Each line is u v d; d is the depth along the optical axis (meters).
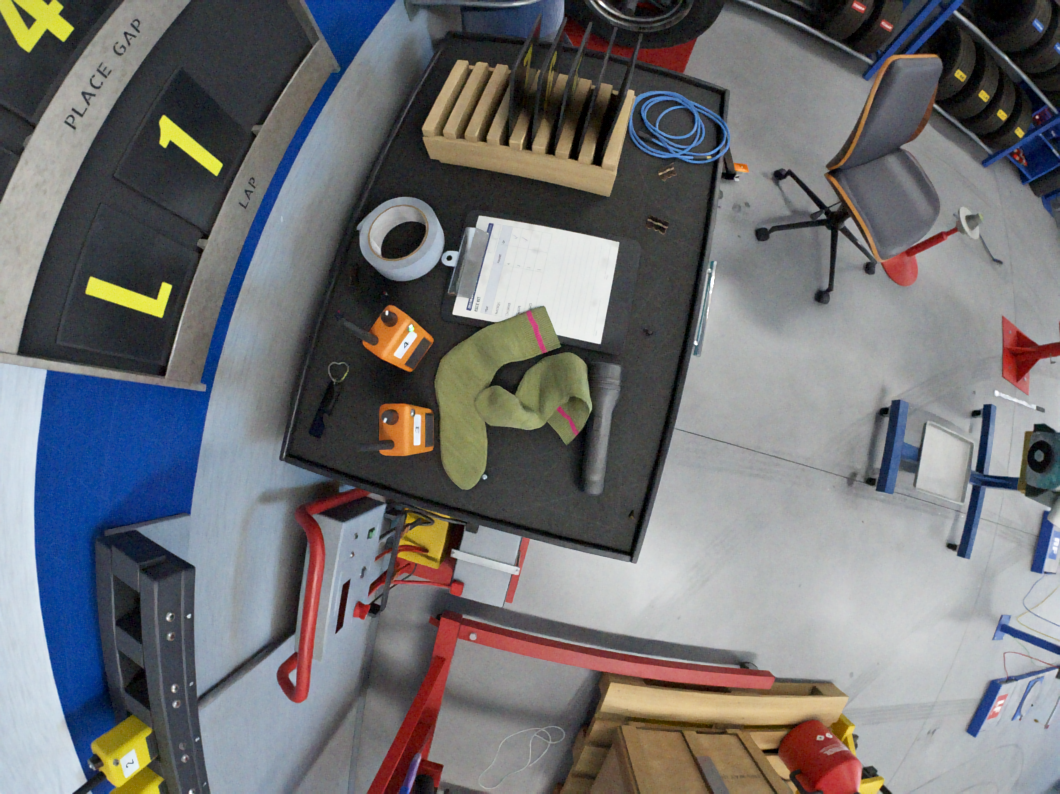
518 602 1.515
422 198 0.560
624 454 0.548
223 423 0.490
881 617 1.509
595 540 0.544
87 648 0.254
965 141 1.614
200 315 0.362
